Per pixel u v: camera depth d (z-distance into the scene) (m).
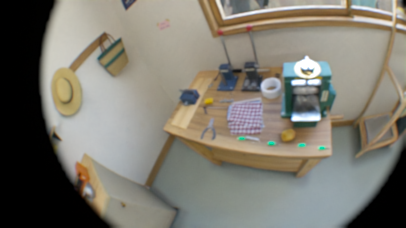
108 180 0.512
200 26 0.823
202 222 0.729
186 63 1.107
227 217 0.750
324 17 0.538
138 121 1.207
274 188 0.872
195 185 1.087
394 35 0.286
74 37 0.545
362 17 0.435
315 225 0.402
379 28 0.362
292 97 0.541
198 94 0.842
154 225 0.500
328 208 0.481
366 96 0.691
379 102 0.647
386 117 0.598
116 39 0.991
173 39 0.967
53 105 0.319
